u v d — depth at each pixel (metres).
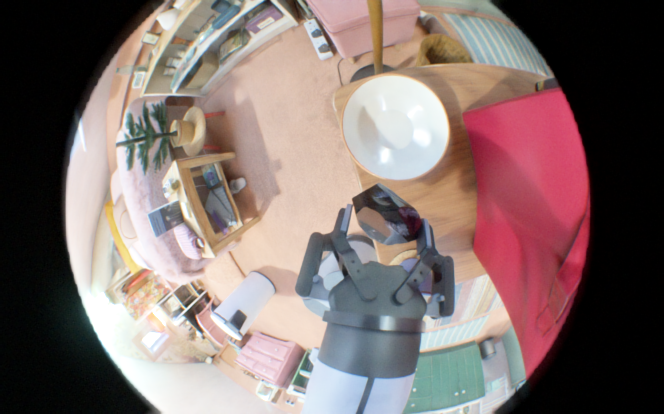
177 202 0.611
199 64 0.590
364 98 0.186
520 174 0.081
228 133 0.891
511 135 0.078
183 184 0.567
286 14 0.394
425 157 0.192
